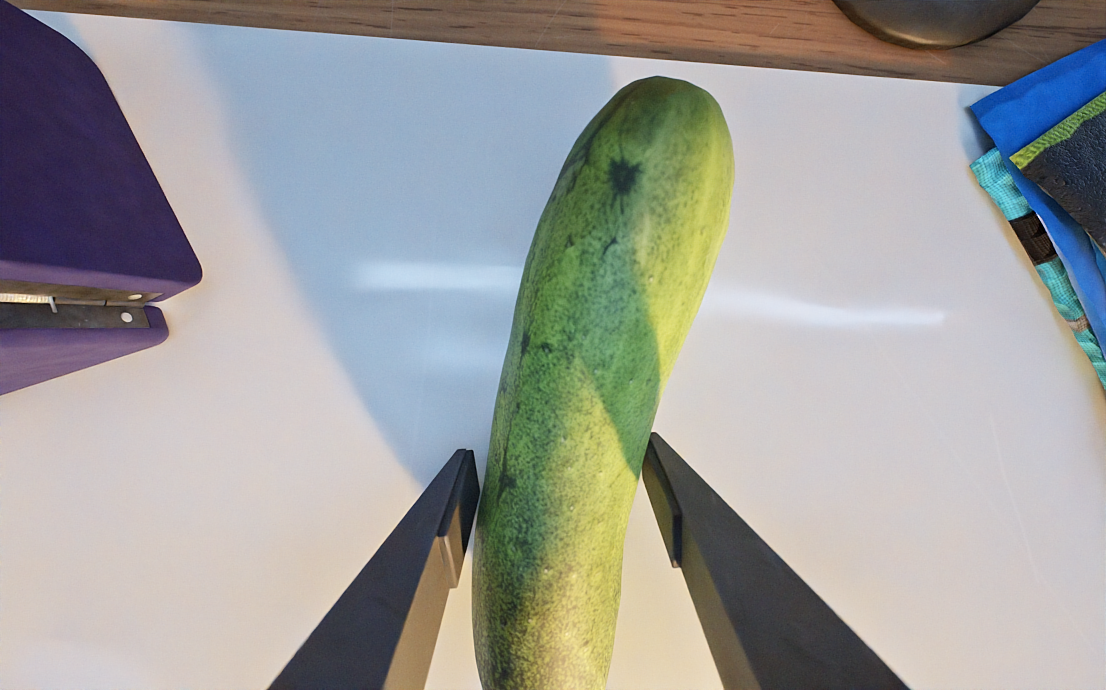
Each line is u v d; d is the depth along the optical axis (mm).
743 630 62
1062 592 136
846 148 131
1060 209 123
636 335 87
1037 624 136
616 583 105
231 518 130
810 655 58
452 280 129
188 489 130
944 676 136
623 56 130
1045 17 132
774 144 130
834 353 132
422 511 93
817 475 133
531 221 129
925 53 131
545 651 93
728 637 65
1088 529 136
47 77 106
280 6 127
